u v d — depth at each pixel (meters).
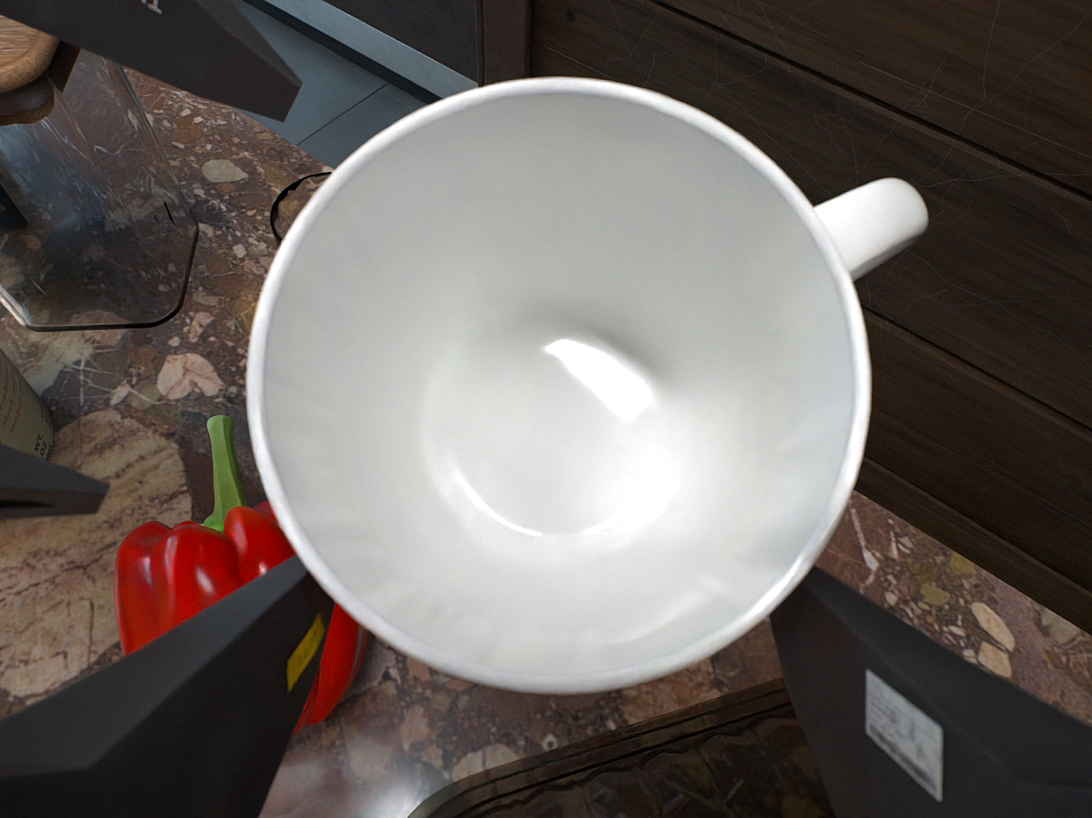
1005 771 0.068
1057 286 0.305
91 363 0.380
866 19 0.282
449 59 1.563
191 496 0.344
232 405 0.371
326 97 1.776
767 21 0.306
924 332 0.362
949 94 0.282
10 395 0.318
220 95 0.139
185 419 0.365
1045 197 0.285
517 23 0.375
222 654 0.088
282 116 0.142
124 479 0.347
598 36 0.363
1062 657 0.323
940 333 0.356
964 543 0.442
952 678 0.083
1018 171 0.286
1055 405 0.344
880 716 0.088
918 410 0.394
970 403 0.370
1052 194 0.283
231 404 0.371
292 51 1.865
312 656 0.113
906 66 0.285
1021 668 0.320
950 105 0.284
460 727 0.297
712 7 0.317
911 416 0.400
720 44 0.326
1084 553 0.390
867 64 0.293
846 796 0.097
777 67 0.316
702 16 0.323
